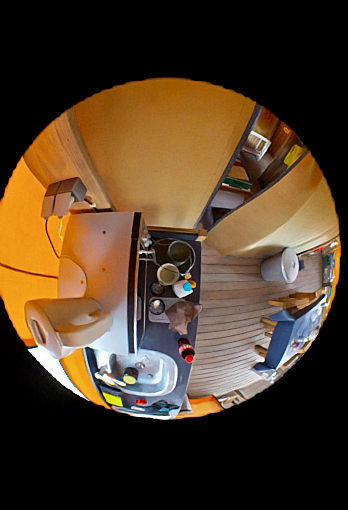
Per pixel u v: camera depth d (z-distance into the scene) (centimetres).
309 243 98.6
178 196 65.9
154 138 32.3
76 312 22.4
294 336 69.2
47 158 16.5
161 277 65.9
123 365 63.4
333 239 57.7
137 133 29.8
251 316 148.6
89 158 23.8
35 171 18.3
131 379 51.0
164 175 50.4
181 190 60.6
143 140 32.9
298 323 73.5
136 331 36.2
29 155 10.1
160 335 59.1
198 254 70.6
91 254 40.6
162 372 62.8
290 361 51.6
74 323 19.2
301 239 94.5
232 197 150.4
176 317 60.4
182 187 58.2
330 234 57.7
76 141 16.0
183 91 13.2
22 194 20.6
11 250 19.2
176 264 64.0
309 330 65.7
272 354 83.6
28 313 12.0
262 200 58.6
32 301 13.2
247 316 148.6
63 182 26.4
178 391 47.3
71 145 16.3
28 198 25.0
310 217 56.5
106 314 28.4
